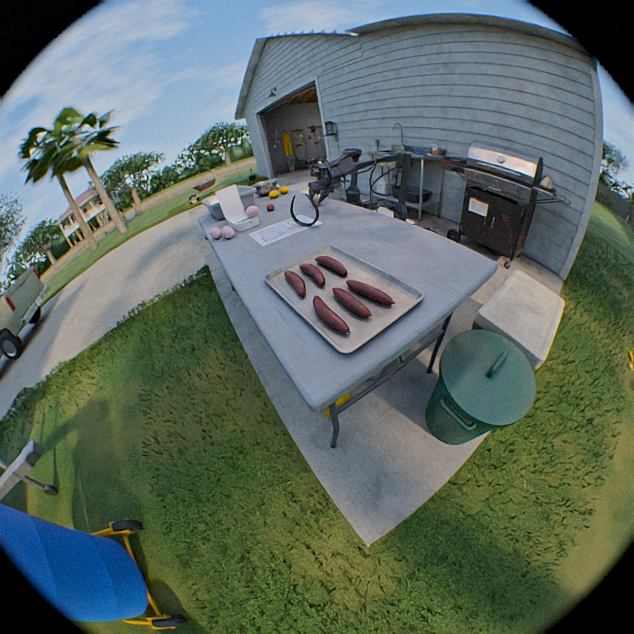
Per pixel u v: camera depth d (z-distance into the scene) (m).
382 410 1.063
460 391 0.624
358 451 0.938
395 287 0.567
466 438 0.749
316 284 0.624
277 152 7.038
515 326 0.798
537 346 0.698
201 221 1.431
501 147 1.163
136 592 0.277
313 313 0.542
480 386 0.597
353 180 1.314
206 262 2.623
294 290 0.619
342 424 1.047
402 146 2.391
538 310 0.827
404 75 1.614
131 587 0.281
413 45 1.154
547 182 0.956
